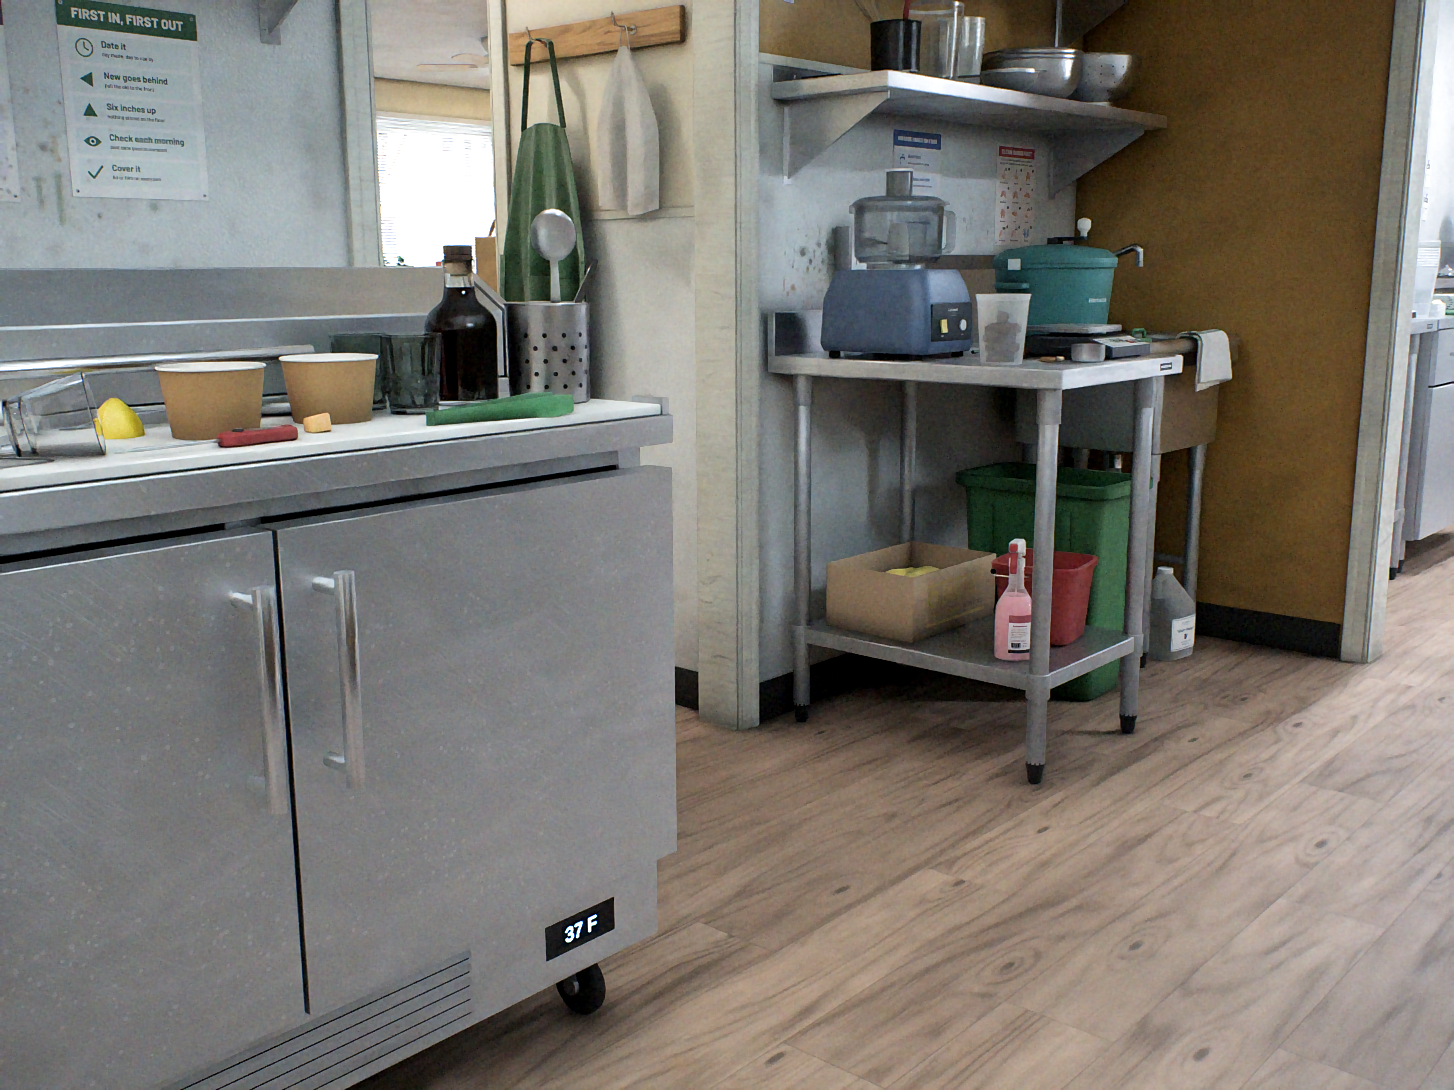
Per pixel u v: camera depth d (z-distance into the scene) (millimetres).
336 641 1569
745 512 3311
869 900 2493
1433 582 4926
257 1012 1553
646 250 3443
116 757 1395
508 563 1741
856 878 2582
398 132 10589
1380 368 3794
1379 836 2758
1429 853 2679
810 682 3596
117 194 2131
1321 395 3915
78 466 1342
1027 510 3596
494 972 1867
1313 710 3532
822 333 3227
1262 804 2923
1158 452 3756
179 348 1730
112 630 1376
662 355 3460
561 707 1840
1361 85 3729
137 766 1413
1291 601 4056
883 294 3100
